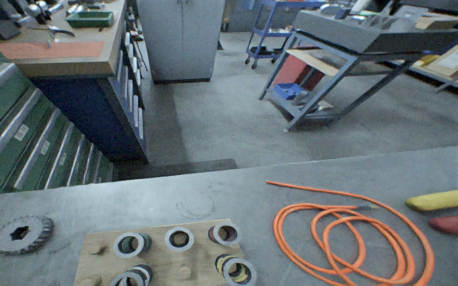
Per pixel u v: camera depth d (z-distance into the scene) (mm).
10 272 194
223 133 1608
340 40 995
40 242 211
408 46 908
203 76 2199
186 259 192
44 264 200
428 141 1578
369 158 320
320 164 309
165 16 1552
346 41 966
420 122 1775
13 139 423
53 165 521
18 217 236
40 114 534
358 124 1735
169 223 234
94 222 233
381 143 1549
